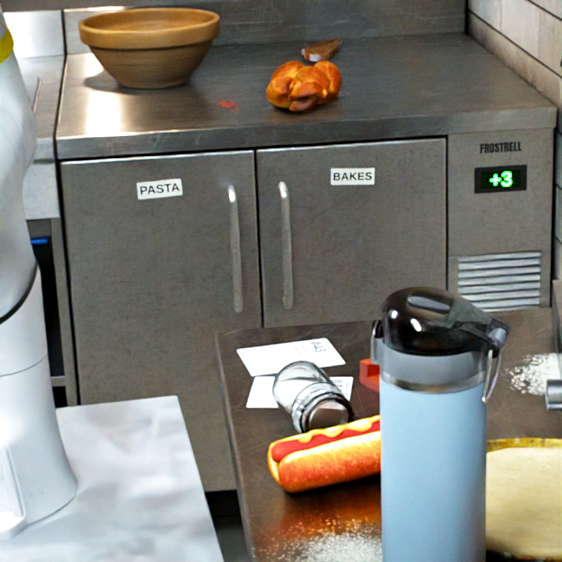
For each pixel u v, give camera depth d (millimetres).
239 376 1658
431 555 1144
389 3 3483
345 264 2867
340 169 2804
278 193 2807
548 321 1779
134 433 1571
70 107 2937
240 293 2812
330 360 1689
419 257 2878
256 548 1303
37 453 1397
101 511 1413
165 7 3431
